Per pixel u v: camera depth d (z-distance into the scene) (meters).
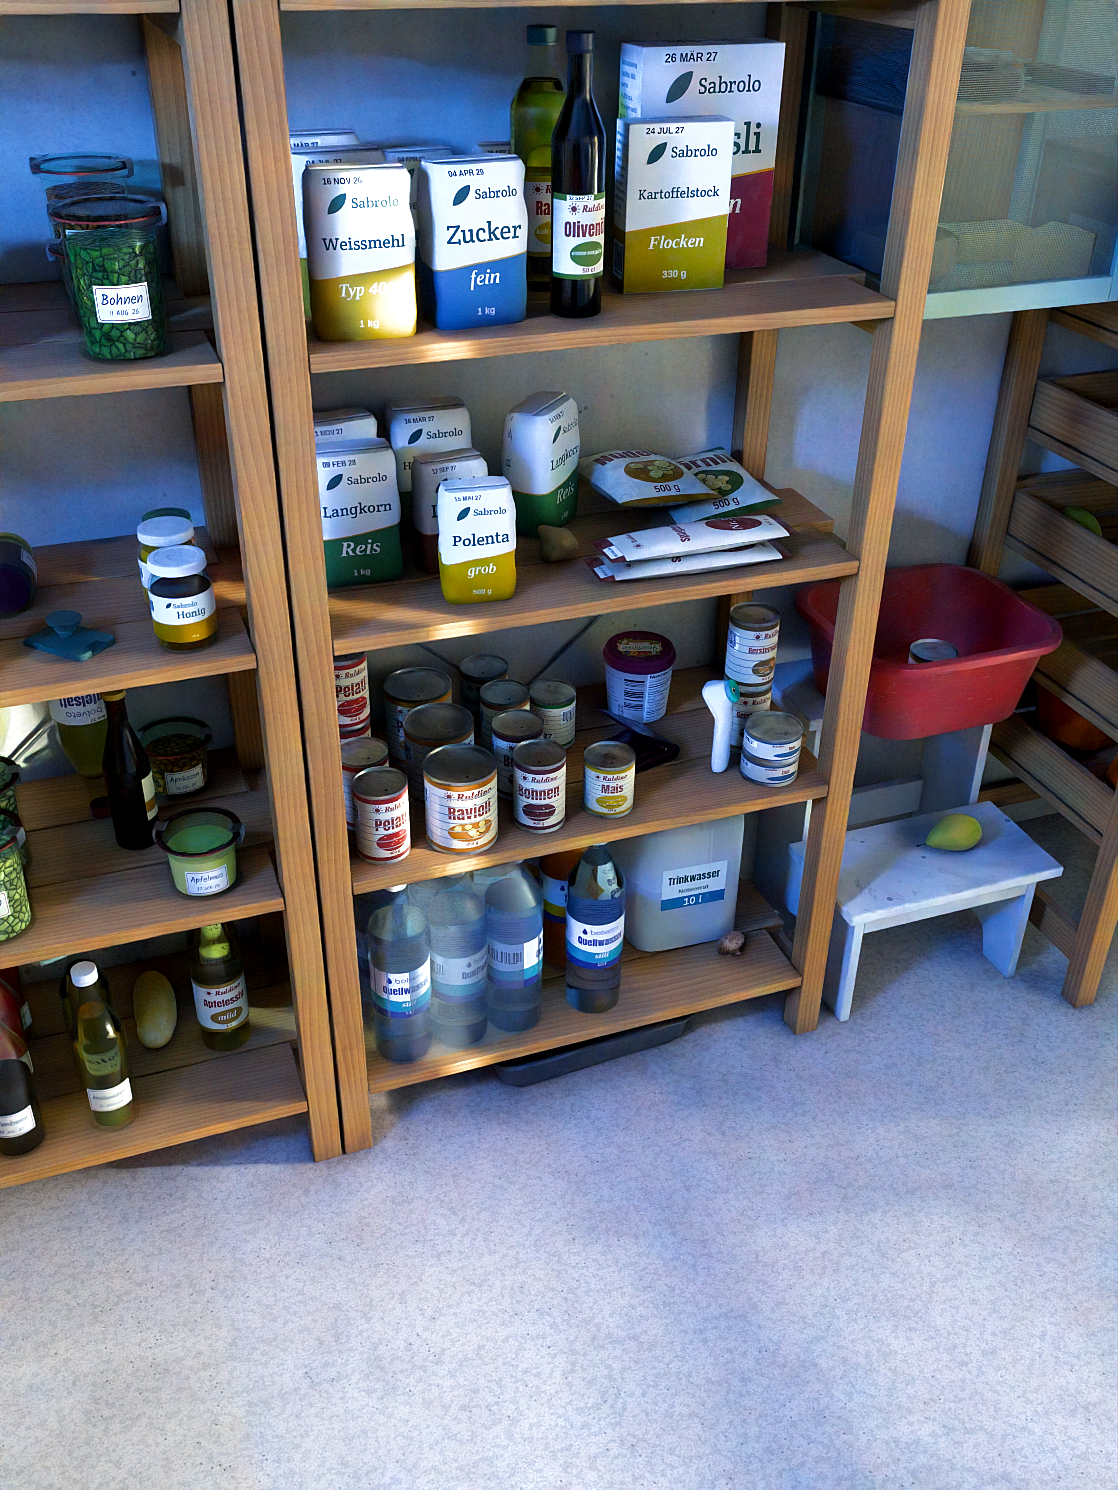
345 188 1.457
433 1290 1.927
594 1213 2.039
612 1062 2.294
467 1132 2.165
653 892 2.253
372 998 2.063
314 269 1.497
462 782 1.870
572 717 2.142
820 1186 2.086
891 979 2.473
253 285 1.439
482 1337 1.867
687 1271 1.957
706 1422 1.770
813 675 2.363
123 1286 1.927
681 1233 2.011
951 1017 2.394
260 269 1.434
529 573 1.843
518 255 1.565
